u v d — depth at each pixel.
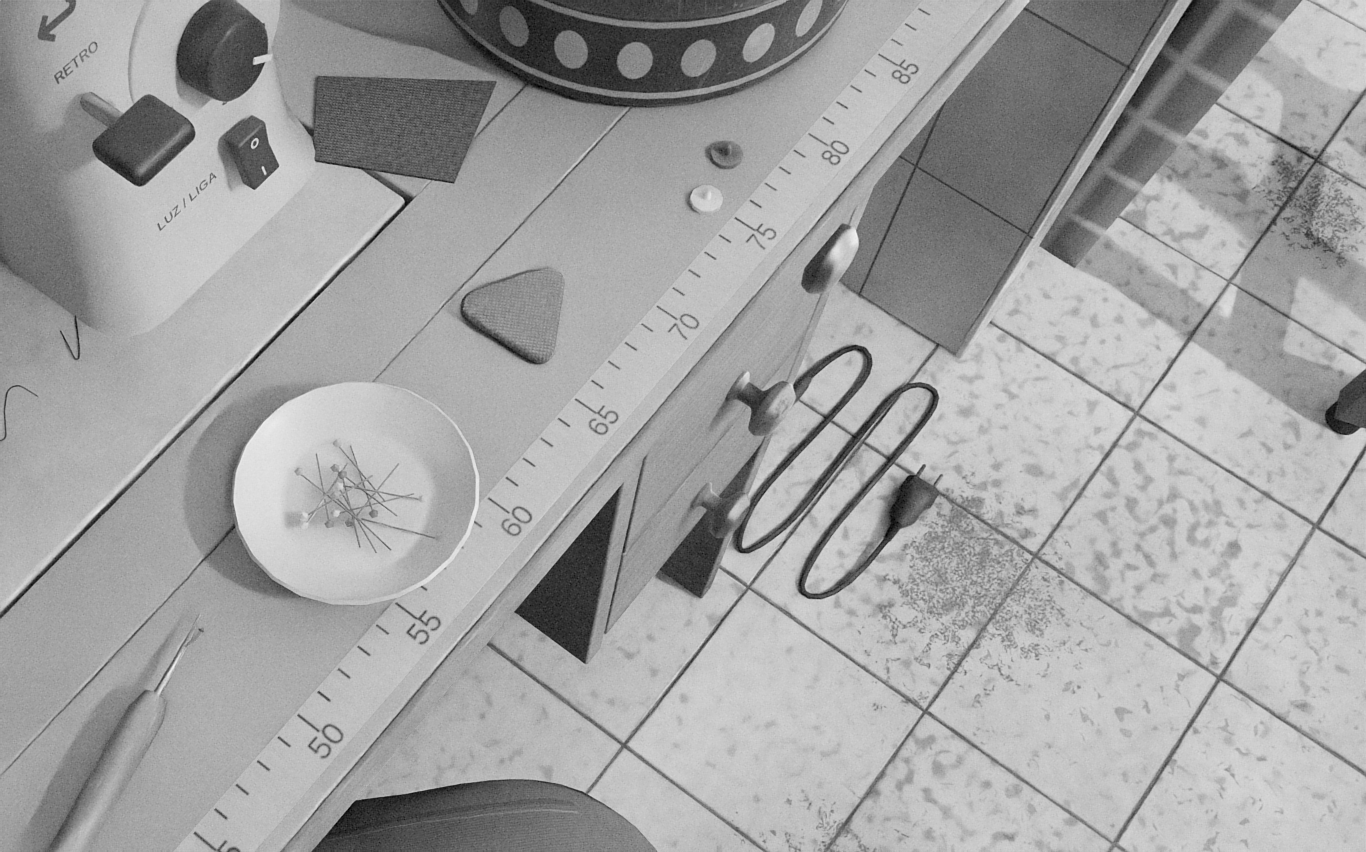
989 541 1.304
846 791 1.218
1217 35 1.046
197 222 0.488
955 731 1.240
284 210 0.515
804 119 0.533
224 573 0.464
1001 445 1.341
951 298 1.313
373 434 0.479
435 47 0.543
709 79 0.521
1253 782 1.226
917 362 1.373
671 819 1.207
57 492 0.474
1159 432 1.348
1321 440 1.347
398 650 0.455
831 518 1.311
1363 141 1.474
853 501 1.312
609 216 0.516
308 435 0.476
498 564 0.466
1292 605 1.286
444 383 0.491
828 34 0.548
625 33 0.496
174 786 0.438
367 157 0.523
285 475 0.472
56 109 0.411
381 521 0.467
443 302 0.503
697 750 1.229
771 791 1.217
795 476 1.325
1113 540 1.306
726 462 0.898
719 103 0.535
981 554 1.298
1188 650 1.269
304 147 0.516
